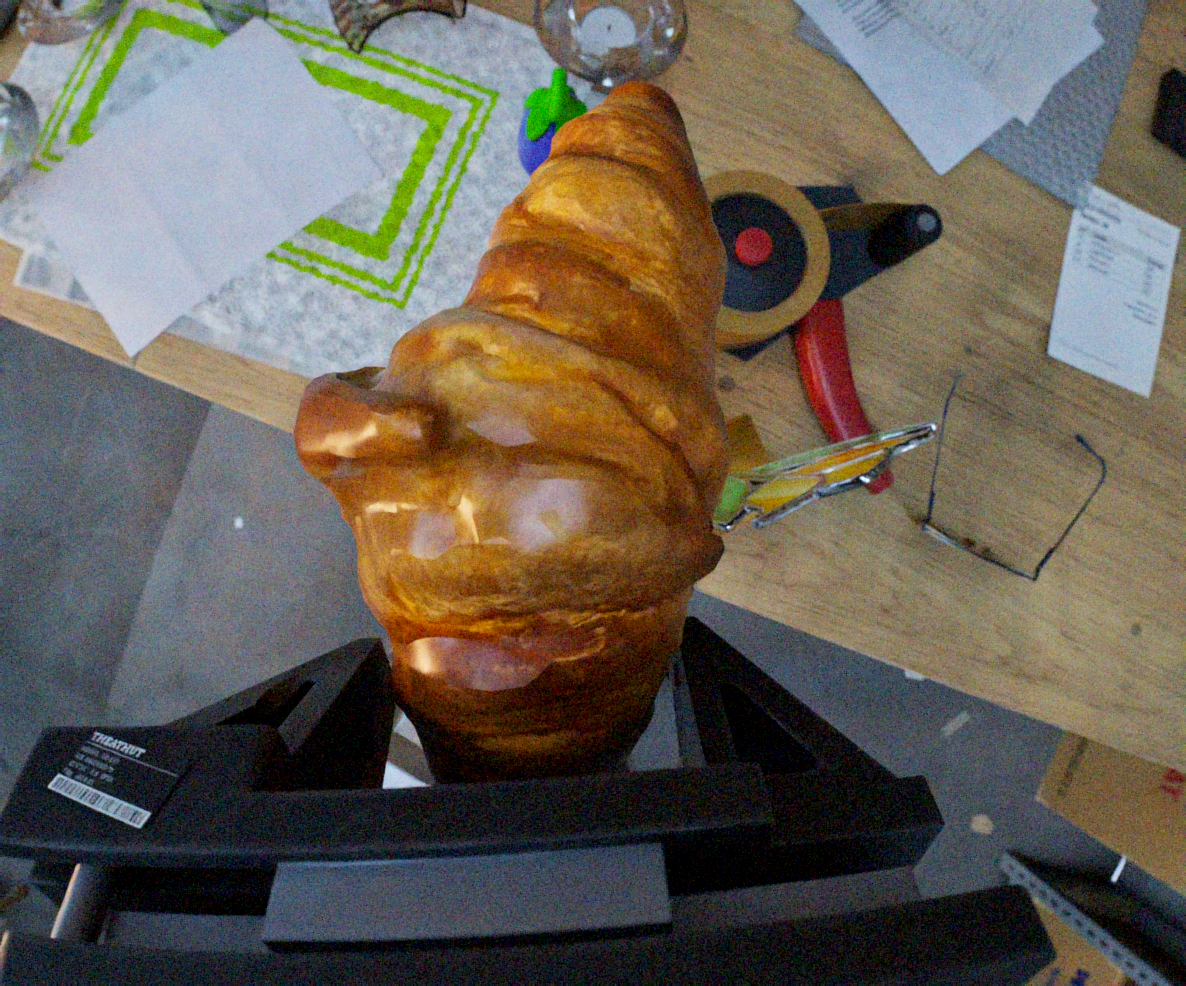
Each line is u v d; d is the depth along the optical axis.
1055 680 0.498
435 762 0.107
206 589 1.292
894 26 0.466
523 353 0.093
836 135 0.468
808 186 0.465
